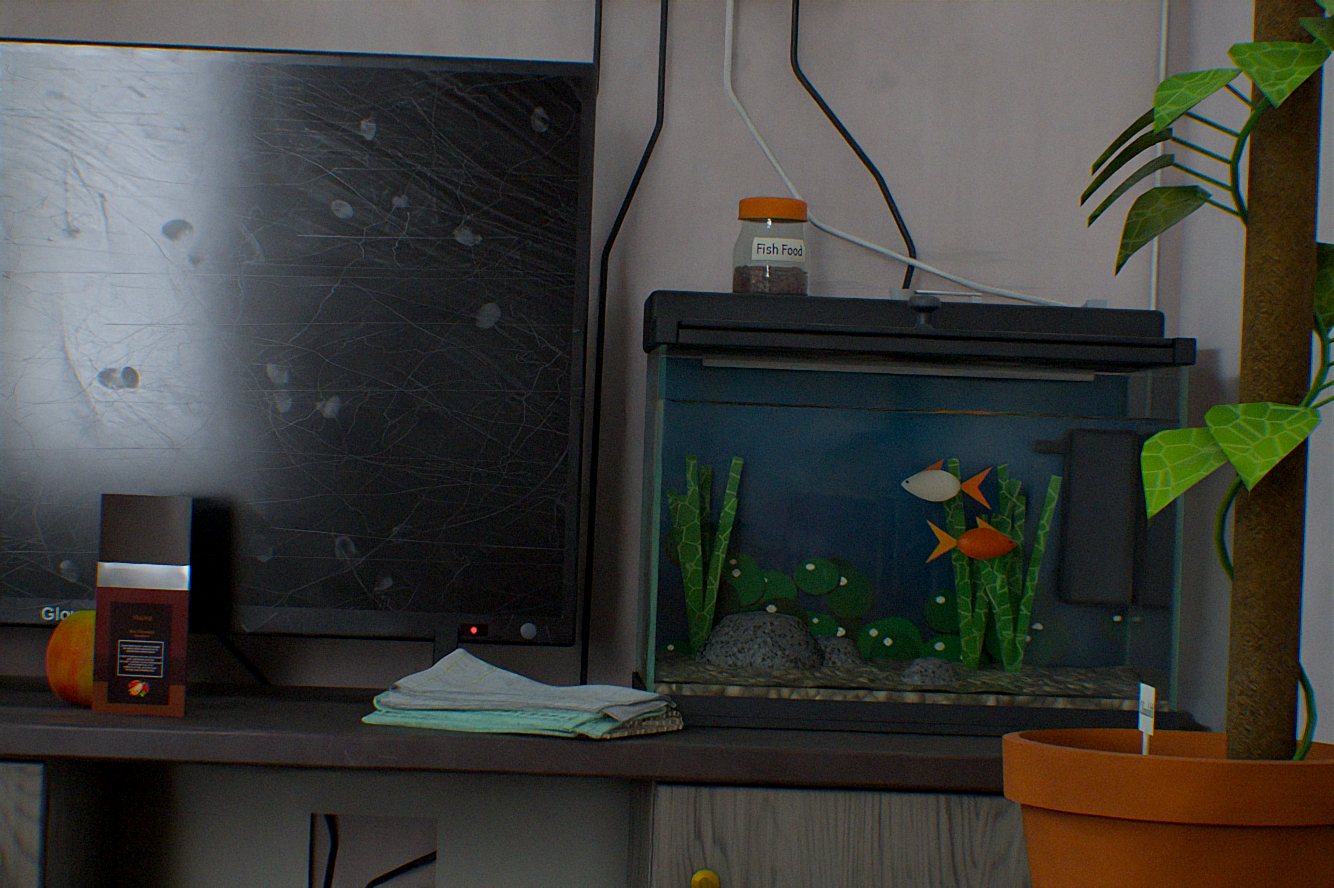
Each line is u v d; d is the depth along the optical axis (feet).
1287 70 4.889
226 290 7.800
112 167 7.789
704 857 7.100
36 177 7.780
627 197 8.435
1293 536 5.082
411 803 8.385
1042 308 7.972
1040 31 8.553
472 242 7.828
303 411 7.807
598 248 8.495
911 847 7.122
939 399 8.369
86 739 7.013
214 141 7.800
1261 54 4.931
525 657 8.480
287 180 7.808
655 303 7.925
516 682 7.526
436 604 7.819
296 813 8.371
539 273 7.835
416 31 8.476
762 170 8.516
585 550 8.489
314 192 7.811
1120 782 4.866
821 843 7.113
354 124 7.817
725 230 8.511
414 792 8.386
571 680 8.485
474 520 7.825
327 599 7.807
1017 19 8.550
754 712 7.561
